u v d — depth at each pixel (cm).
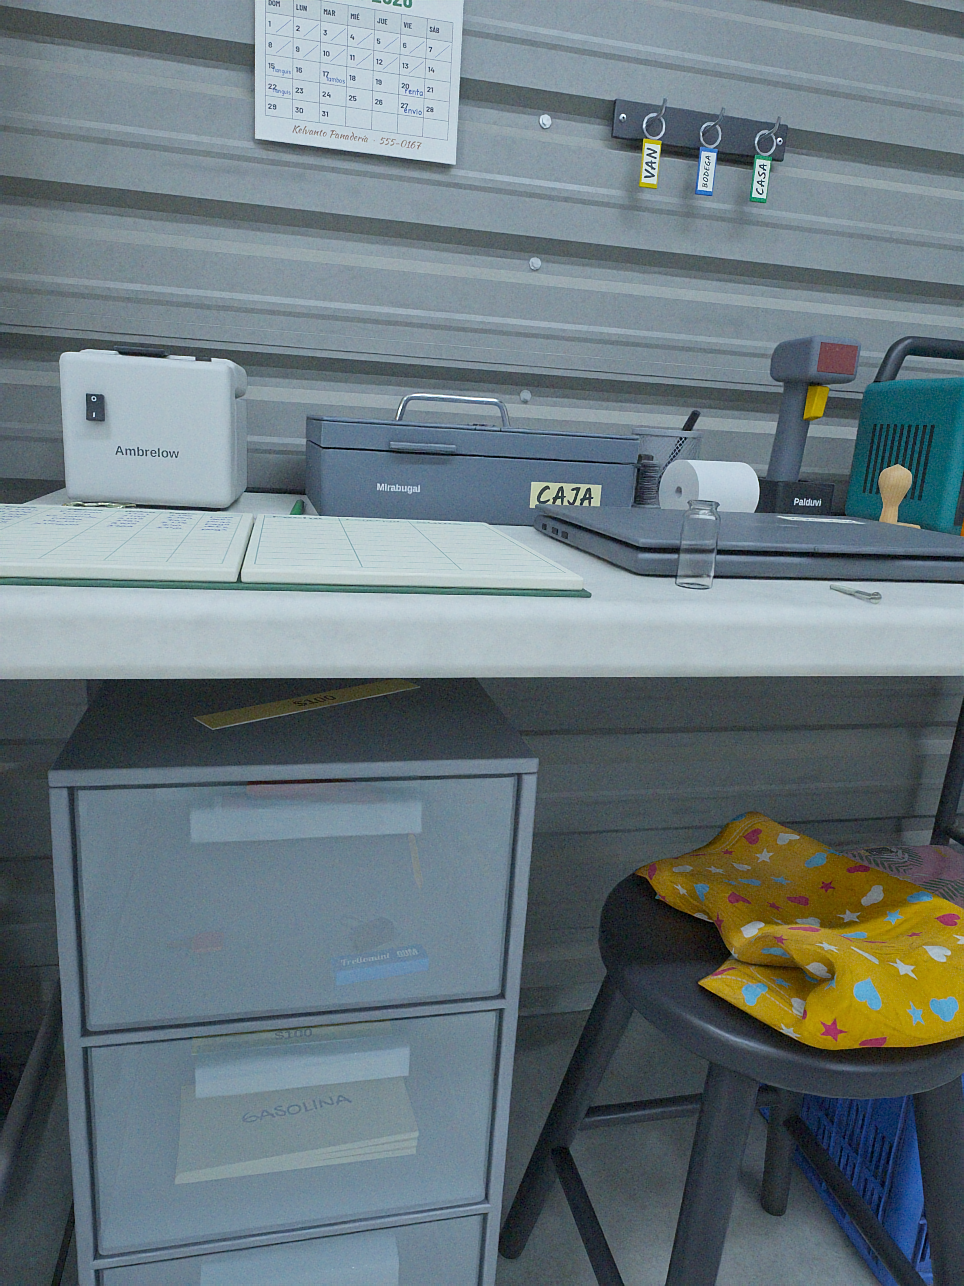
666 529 64.2
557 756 122.3
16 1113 66.6
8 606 42.1
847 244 111.9
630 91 101.7
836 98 107.0
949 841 130.4
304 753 62.3
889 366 103.8
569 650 48.9
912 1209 86.8
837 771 132.1
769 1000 59.5
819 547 60.5
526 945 129.9
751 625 51.1
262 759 60.7
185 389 76.1
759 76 104.2
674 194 105.7
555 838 126.4
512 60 98.1
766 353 113.0
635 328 108.7
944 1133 65.1
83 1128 63.6
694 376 111.8
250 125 94.0
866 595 54.8
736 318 111.2
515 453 82.0
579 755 123.1
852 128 108.4
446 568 50.3
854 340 96.3
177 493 78.1
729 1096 60.8
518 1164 103.1
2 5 86.8
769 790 130.0
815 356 95.1
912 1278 73.9
